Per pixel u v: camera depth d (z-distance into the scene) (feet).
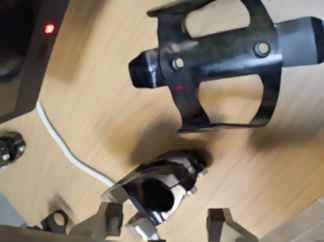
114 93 0.816
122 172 0.915
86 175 1.024
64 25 0.828
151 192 0.715
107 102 0.842
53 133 1.013
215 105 0.670
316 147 0.575
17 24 0.443
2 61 0.474
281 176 0.641
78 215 1.163
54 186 1.181
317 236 2.394
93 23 0.769
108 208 0.557
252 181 0.687
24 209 1.474
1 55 0.462
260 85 0.598
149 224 0.660
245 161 0.679
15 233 0.411
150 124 0.788
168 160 0.730
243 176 0.695
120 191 0.664
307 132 0.576
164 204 0.694
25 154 1.224
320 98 0.538
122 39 0.739
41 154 1.144
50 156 1.111
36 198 1.328
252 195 0.700
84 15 0.776
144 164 0.852
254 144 0.652
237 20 0.574
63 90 0.928
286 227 2.545
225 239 0.524
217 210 0.562
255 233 0.734
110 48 0.769
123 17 0.713
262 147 0.643
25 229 0.429
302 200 0.631
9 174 1.412
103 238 0.538
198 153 0.741
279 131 0.609
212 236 0.540
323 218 2.308
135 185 0.670
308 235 2.443
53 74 0.929
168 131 0.765
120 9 0.709
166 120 0.756
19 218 4.843
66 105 0.946
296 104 0.570
